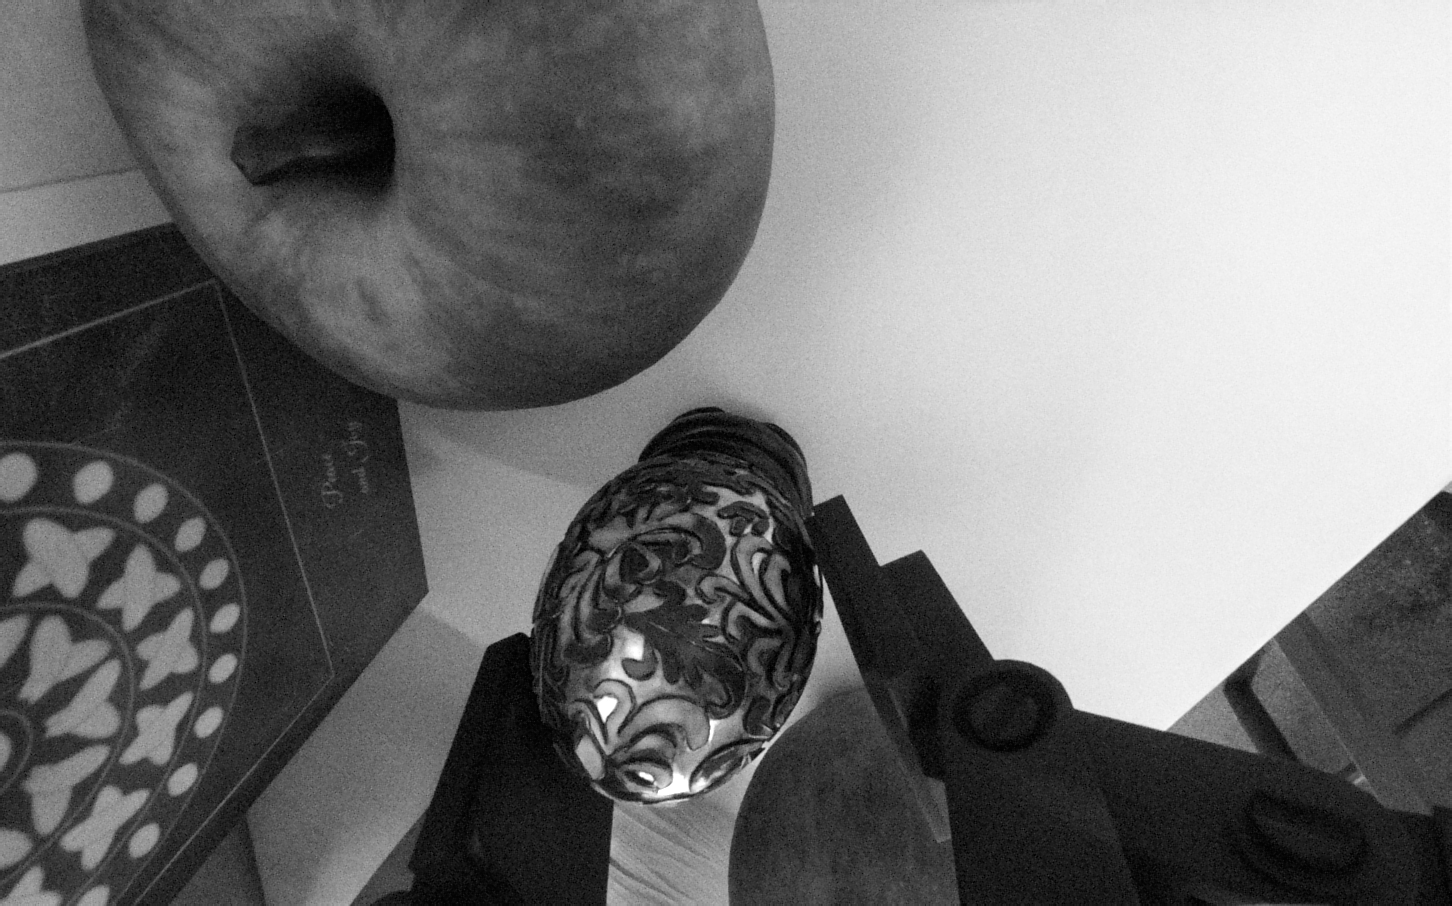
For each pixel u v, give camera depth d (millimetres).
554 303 63
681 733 82
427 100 53
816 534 97
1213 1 90
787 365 129
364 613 157
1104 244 108
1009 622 151
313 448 129
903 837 122
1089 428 124
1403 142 94
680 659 82
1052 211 107
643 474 103
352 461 142
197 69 56
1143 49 94
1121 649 149
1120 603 143
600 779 86
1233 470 123
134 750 104
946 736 63
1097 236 107
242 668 123
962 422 128
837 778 133
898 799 127
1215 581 135
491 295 62
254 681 127
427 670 204
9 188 70
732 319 127
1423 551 845
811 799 132
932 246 113
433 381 70
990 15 95
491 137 54
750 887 132
